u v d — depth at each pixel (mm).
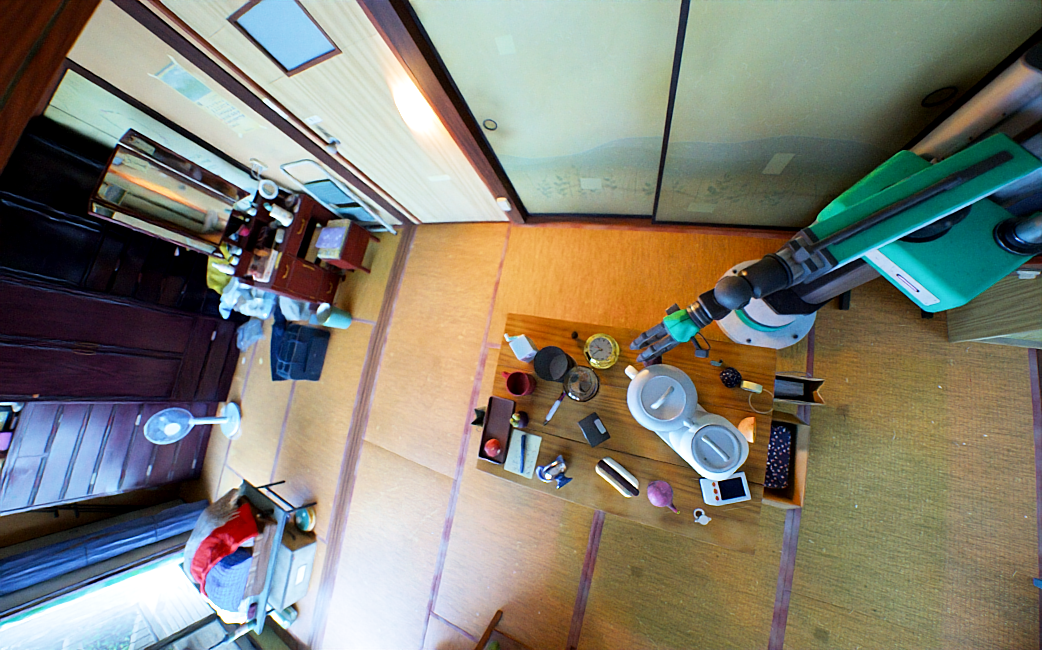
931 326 1133
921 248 555
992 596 892
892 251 580
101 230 1972
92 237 1926
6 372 1635
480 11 812
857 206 496
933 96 697
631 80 931
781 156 1024
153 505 2673
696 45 750
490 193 1766
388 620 1750
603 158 1333
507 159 1487
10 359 1645
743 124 945
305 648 1926
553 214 1935
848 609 1039
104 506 2375
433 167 1603
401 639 1691
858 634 1007
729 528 752
